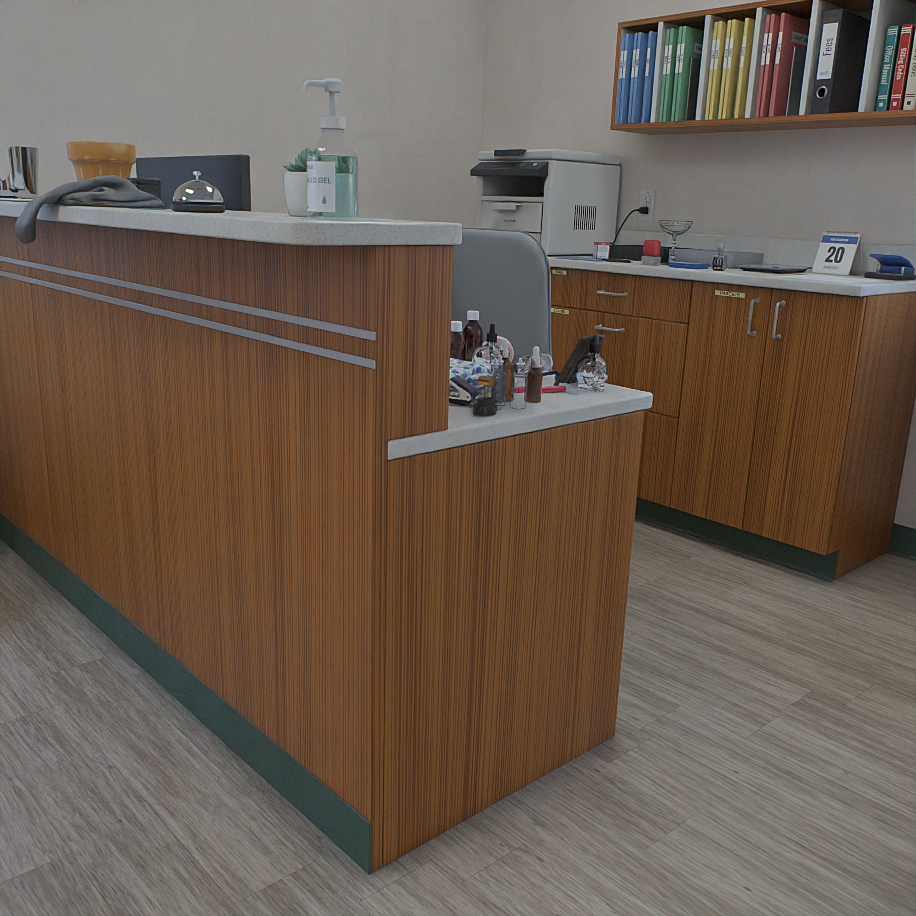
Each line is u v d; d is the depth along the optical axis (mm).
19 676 2085
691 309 2927
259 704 1717
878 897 1497
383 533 1359
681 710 2039
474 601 1530
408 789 1525
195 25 3174
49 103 2918
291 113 3494
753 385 2807
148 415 1887
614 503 1739
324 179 1238
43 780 1720
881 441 2812
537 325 2046
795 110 2877
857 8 2806
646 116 3216
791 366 2704
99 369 2049
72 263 2069
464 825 1636
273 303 1452
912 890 1515
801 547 2773
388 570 1382
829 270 2934
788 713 2042
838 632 2450
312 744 1588
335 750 1531
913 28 2577
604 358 3223
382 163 3826
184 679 1958
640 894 1485
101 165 1950
